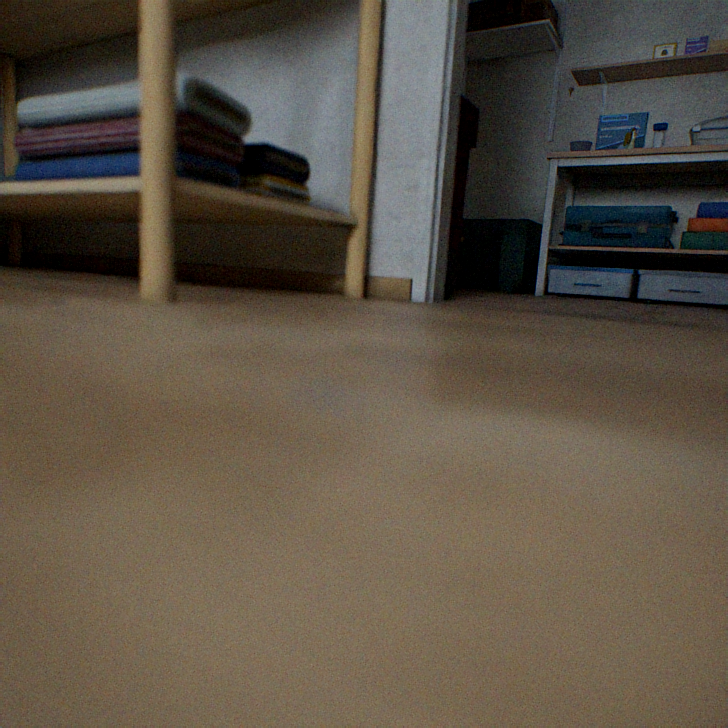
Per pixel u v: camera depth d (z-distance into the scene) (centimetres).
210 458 22.9
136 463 21.9
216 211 138.7
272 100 175.3
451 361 52.8
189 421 28.0
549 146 343.8
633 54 315.7
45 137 127.2
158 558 15.1
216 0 171.1
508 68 351.1
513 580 15.1
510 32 314.9
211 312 87.0
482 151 365.2
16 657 11.1
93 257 228.0
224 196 111.1
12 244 244.3
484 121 362.4
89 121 124.3
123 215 173.6
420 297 156.1
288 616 12.9
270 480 21.0
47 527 16.4
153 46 93.1
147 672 10.9
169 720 9.8
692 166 289.2
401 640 12.3
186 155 110.5
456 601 14.0
